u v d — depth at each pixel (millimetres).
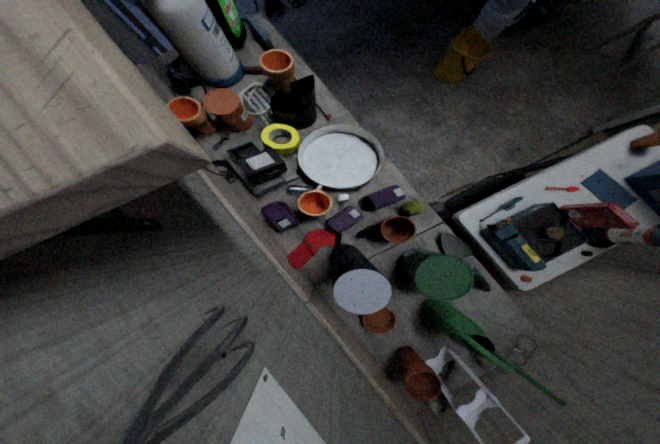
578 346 501
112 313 141
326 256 534
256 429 166
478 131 1492
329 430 235
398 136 1484
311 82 442
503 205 716
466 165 1475
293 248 535
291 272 460
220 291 246
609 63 1536
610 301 569
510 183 1265
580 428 374
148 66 563
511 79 1520
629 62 1465
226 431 148
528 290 711
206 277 243
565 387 439
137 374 130
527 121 1501
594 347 484
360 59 1519
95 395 109
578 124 1503
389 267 534
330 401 274
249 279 319
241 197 542
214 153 549
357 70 1513
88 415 103
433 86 1511
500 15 1207
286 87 525
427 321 526
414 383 453
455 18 1547
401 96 1504
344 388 327
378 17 1542
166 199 285
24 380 95
